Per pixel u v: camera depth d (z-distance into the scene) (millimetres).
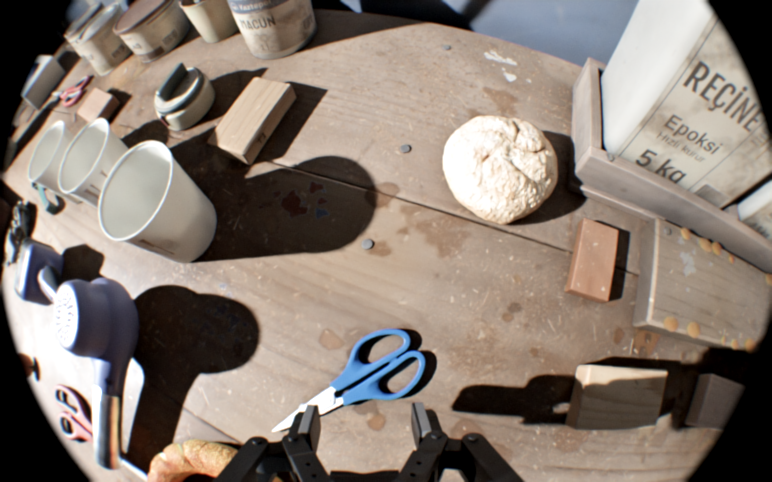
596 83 285
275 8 319
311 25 381
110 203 239
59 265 288
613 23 315
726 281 230
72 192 238
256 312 284
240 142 318
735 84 125
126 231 253
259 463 131
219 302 288
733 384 194
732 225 224
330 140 340
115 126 385
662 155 228
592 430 228
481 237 297
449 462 149
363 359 267
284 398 257
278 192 323
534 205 271
